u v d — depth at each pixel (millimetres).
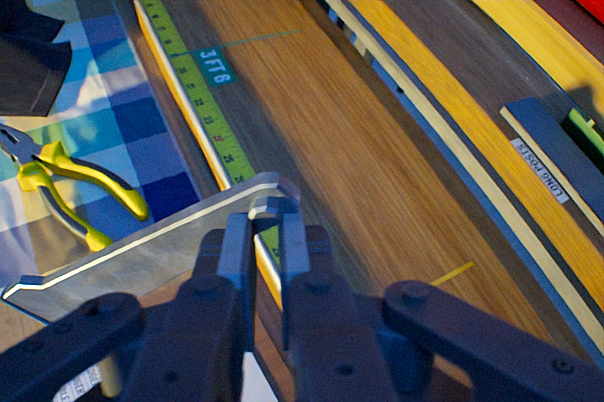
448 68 503
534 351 73
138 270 152
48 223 382
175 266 149
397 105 542
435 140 1661
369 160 457
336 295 91
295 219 126
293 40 542
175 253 144
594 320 319
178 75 478
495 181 376
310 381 63
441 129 409
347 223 412
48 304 173
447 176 494
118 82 487
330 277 94
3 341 323
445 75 504
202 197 426
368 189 437
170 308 87
